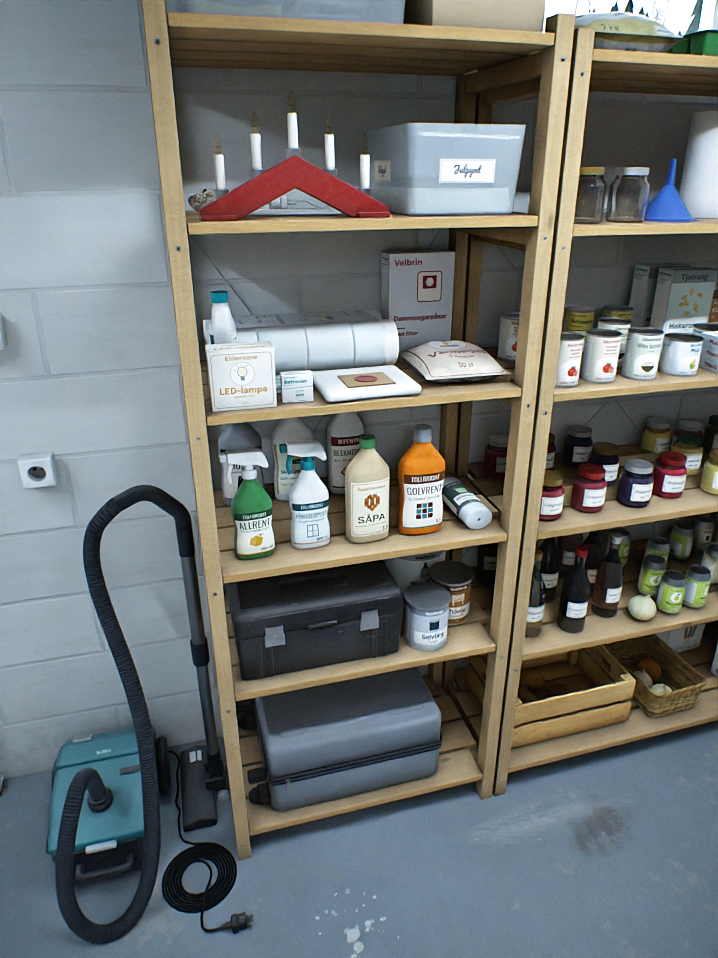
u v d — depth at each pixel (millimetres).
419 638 1640
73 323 1525
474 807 1872
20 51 1302
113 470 1684
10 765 1945
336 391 1309
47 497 1665
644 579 1925
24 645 1806
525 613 1653
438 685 2209
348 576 1635
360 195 1206
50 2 1285
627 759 2022
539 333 1359
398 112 1535
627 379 1529
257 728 1968
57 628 1813
